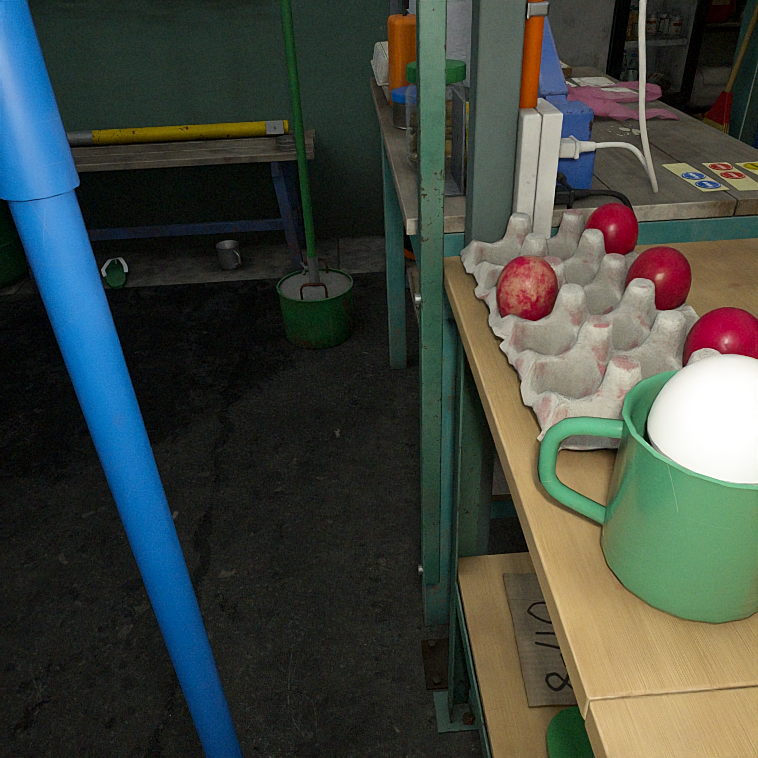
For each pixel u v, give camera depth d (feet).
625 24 12.202
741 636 0.952
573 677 0.944
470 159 2.112
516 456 1.295
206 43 7.415
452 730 3.278
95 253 8.612
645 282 1.515
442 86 1.741
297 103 5.453
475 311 1.797
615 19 12.337
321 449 5.141
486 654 2.395
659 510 0.896
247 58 7.525
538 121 1.948
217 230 7.918
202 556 4.286
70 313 0.914
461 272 2.007
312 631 3.791
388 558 4.216
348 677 3.547
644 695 0.889
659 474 0.873
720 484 0.814
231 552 4.305
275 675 3.572
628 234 1.800
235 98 7.747
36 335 6.835
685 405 0.868
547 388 1.416
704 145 3.054
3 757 3.261
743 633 0.955
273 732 3.315
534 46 1.918
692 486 0.842
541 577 1.089
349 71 7.668
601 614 0.990
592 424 0.984
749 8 8.968
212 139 7.637
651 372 1.414
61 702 3.489
